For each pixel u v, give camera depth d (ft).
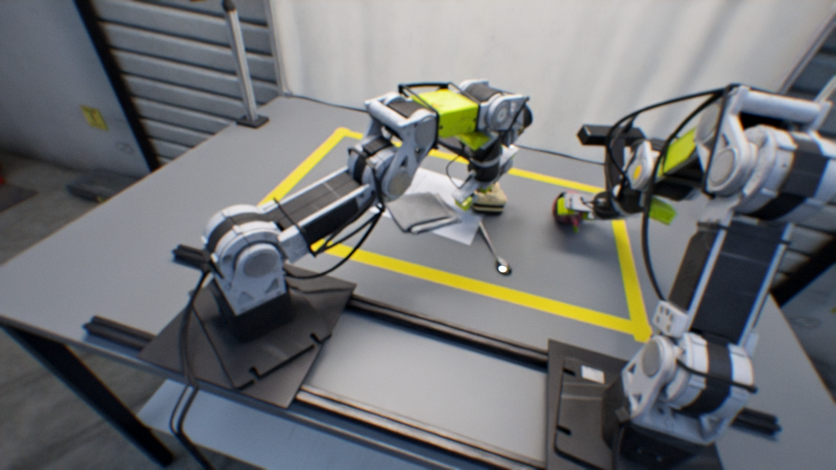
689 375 1.106
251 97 3.086
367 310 1.816
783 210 1.043
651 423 1.253
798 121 1.155
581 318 1.990
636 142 2.023
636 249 2.487
